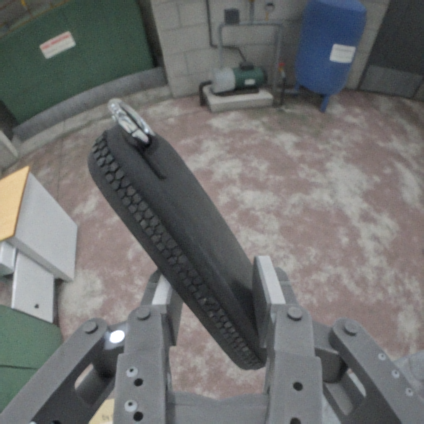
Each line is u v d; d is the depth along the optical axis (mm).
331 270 1177
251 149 1392
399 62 880
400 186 1134
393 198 1139
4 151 1706
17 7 932
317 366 53
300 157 1315
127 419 52
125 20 1053
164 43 1106
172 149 114
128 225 82
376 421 51
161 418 51
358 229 1172
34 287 1166
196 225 86
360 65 1055
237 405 58
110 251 1454
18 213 943
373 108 1256
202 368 1241
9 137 1971
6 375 890
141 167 69
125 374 61
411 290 1049
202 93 1430
